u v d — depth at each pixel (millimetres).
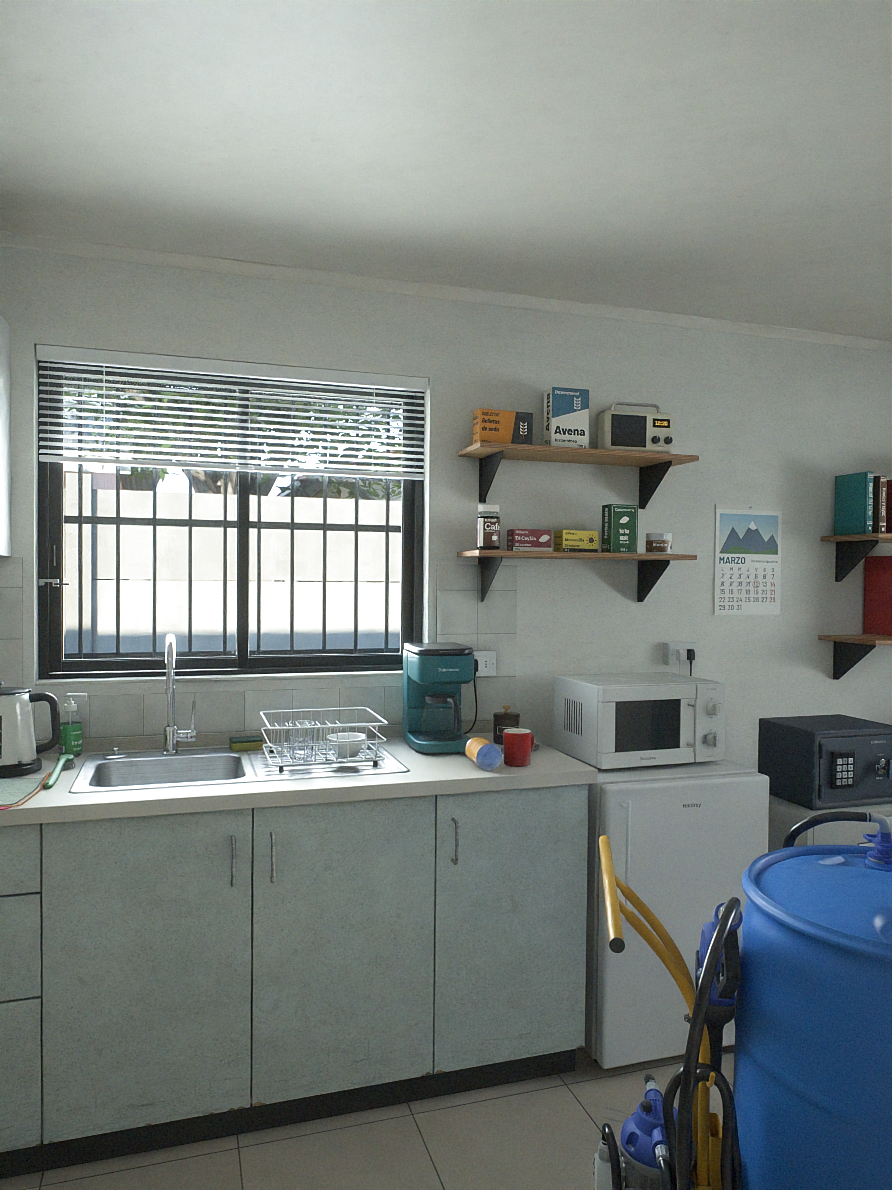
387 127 1796
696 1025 1118
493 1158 2055
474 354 2833
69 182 2064
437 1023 2226
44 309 2427
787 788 2726
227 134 1832
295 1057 2112
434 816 2207
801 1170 1278
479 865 2250
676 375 3075
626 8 1415
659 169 1967
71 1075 1952
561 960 2333
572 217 2233
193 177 2031
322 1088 2135
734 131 1798
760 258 2503
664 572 3082
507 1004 2287
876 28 1459
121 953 1978
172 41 1515
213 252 2500
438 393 2798
